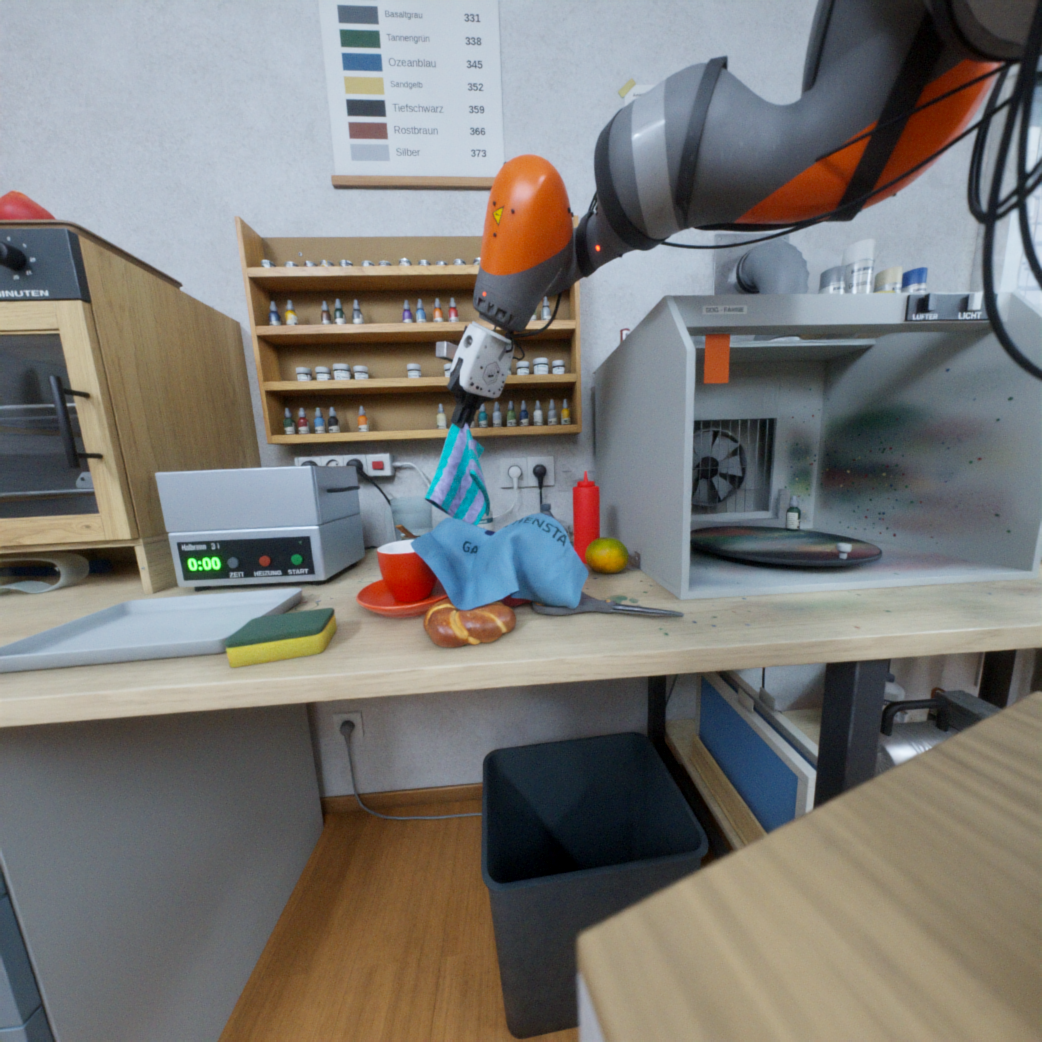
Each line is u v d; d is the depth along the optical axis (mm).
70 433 534
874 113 291
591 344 935
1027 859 143
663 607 480
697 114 334
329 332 818
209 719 670
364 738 1064
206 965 641
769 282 808
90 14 765
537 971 611
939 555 630
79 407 564
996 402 560
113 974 497
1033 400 520
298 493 600
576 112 852
